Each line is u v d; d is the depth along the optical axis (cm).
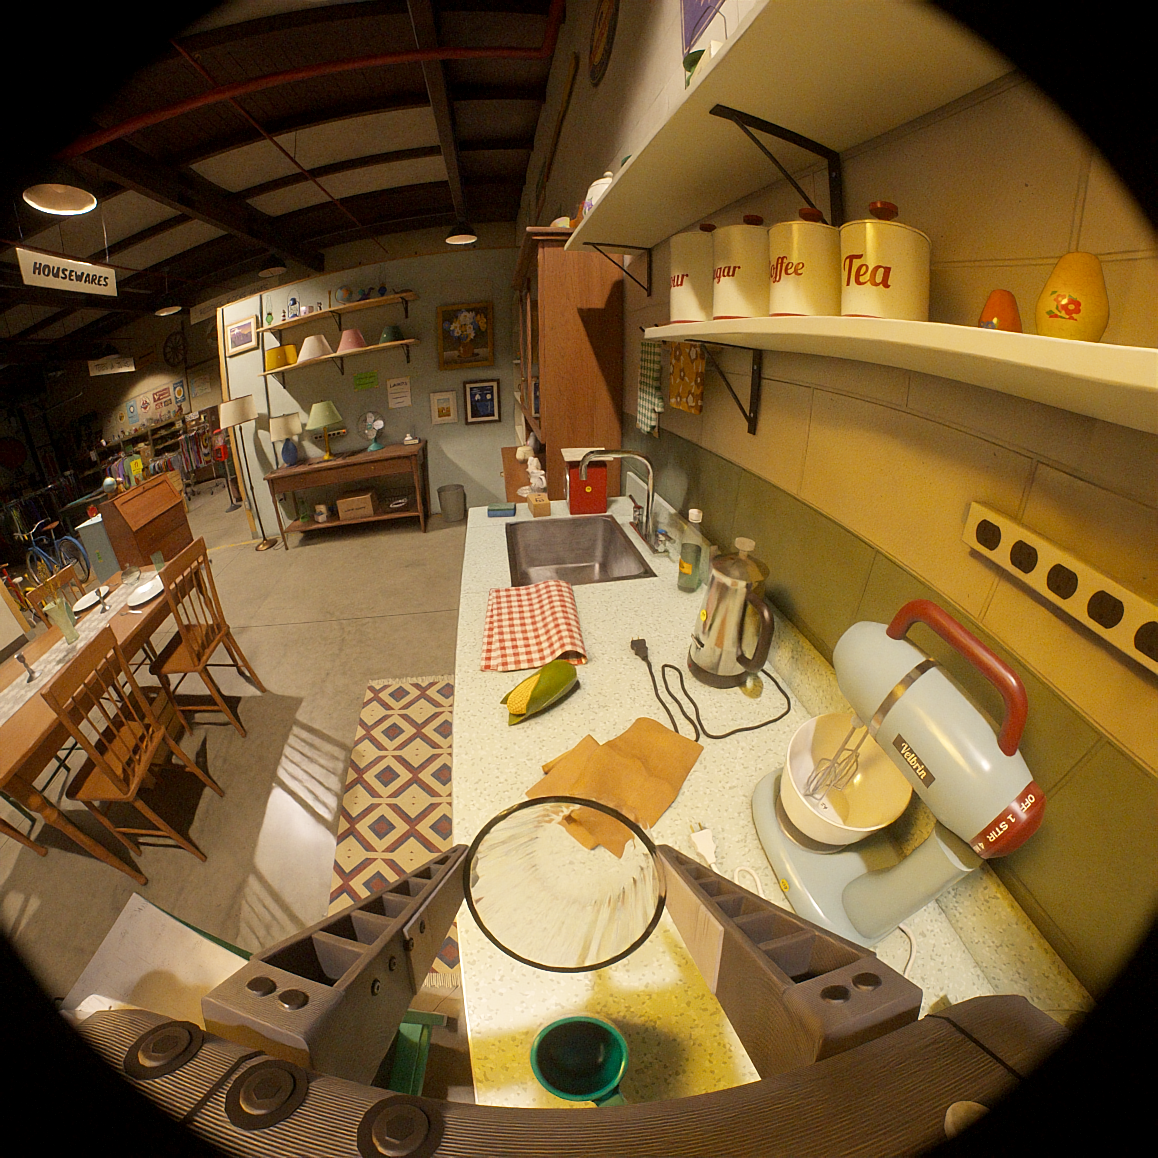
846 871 34.9
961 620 34.8
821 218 33.1
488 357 340.5
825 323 29.7
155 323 498.6
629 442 158.3
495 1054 21.4
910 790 33.3
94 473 590.4
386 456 319.1
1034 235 14.4
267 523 365.5
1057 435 19.3
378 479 375.3
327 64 100.4
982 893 22.5
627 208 70.8
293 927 80.7
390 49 129.0
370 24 101.8
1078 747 17.5
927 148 19.3
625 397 155.6
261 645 214.0
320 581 286.3
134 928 23.1
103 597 118.8
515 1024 24.7
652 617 91.8
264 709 168.7
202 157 159.7
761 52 16.6
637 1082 18.8
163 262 317.6
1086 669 17.8
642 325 125.8
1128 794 11.9
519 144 316.6
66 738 59.7
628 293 132.5
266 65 105.4
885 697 30.1
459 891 10.3
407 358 321.6
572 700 70.3
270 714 166.5
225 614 241.3
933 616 27.5
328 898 94.5
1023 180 12.7
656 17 48.3
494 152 338.5
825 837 34.4
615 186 58.4
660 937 34.3
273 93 133.7
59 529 398.6
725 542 95.8
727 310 50.8
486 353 338.2
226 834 103.5
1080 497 18.1
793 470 67.1
